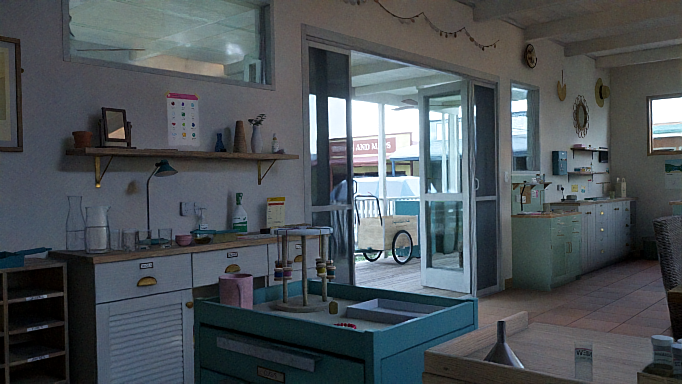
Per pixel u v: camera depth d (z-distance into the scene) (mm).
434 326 1237
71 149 2892
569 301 5797
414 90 9252
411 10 5183
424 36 5334
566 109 7858
